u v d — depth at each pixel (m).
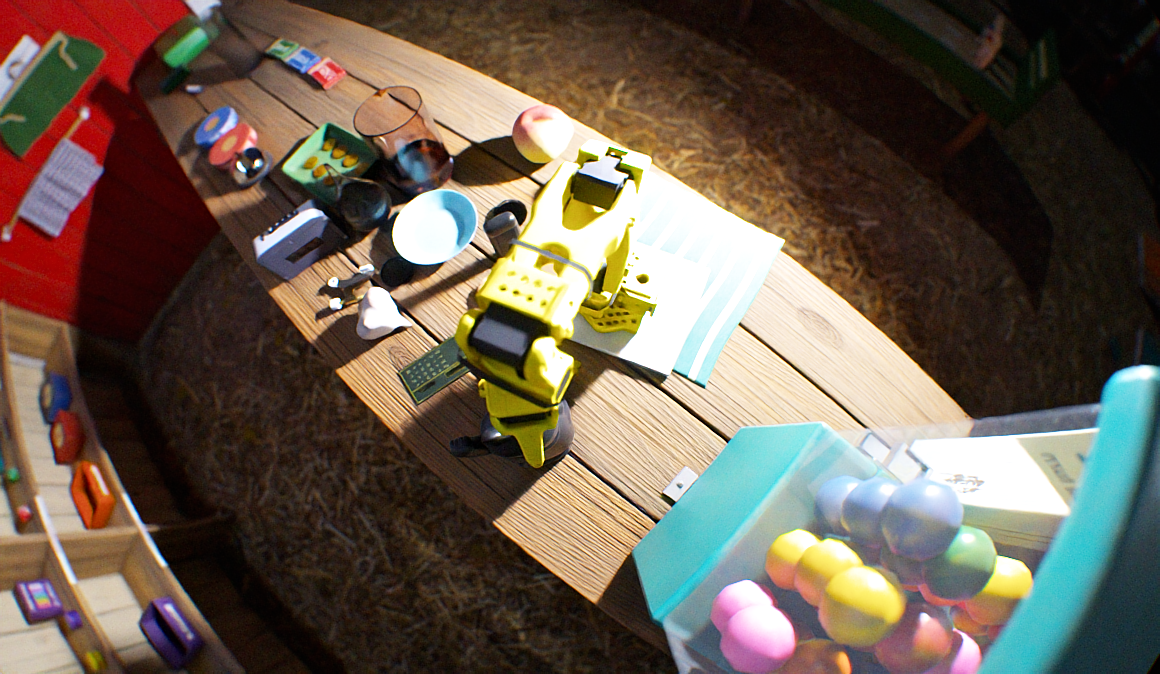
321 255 0.564
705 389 0.492
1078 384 1.206
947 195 1.485
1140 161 1.480
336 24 0.734
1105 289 1.291
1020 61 1.120
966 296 1.369
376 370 0.525
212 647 0.759
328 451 1.403
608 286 0.385
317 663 1.196
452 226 0.561
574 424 0.493
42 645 0.362
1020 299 1.340
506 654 1.194
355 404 1.438
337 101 0.655
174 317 1.603
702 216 0.544
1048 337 1.283
